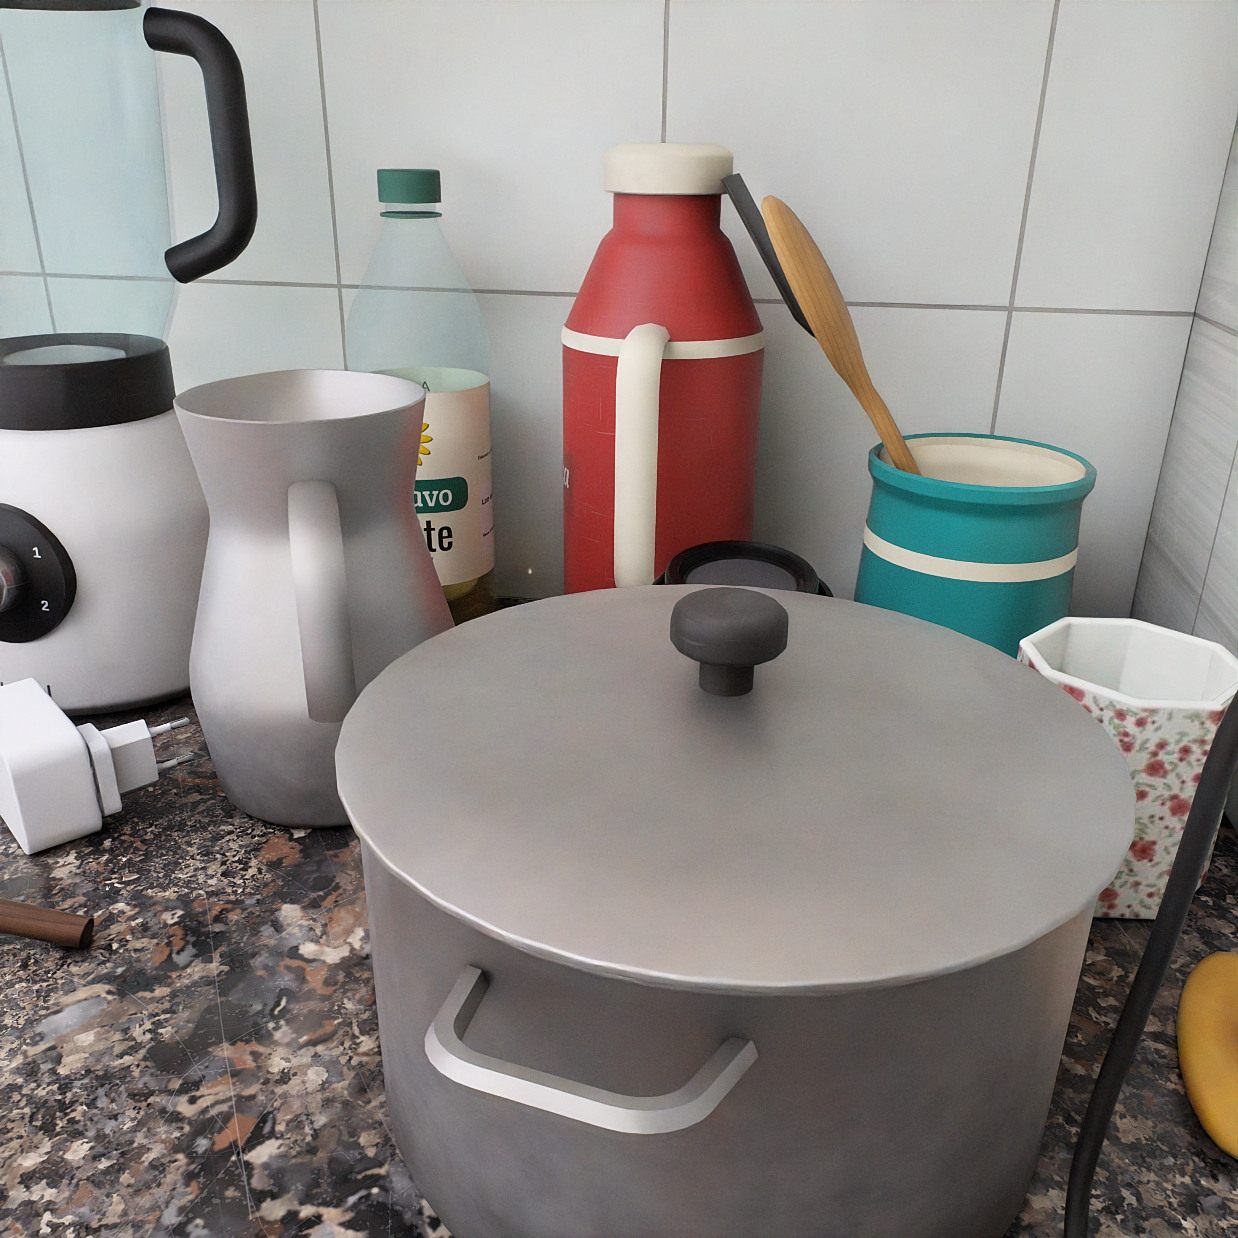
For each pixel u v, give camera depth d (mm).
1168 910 247
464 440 623
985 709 329
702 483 570
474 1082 223
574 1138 266
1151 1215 330
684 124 627
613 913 246
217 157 533
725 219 643
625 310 545
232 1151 346
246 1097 365
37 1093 366
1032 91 593
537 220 661
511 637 373
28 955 427
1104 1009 407
